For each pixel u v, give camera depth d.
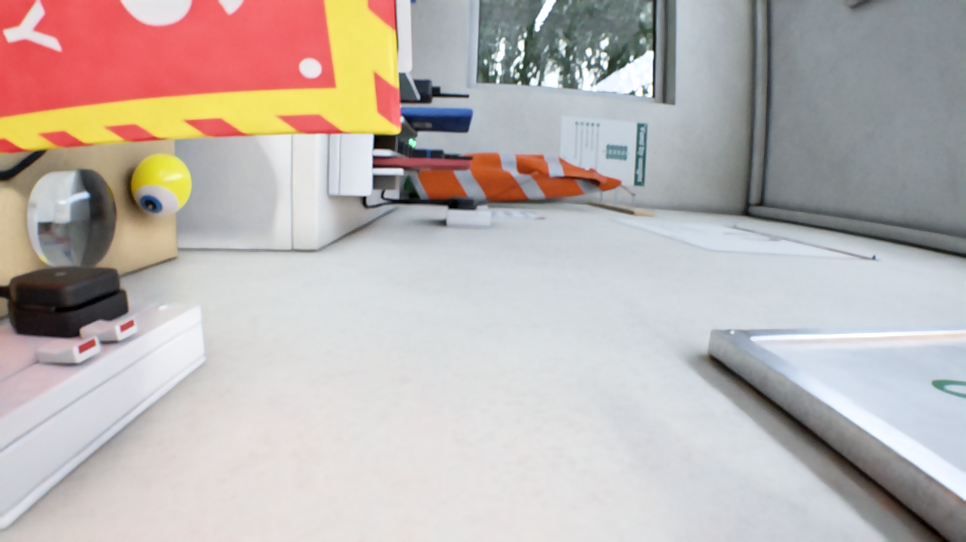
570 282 0.482
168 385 0.200
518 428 0.193
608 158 2.193
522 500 0.146
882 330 0.274
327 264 0.529
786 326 0.343
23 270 0.288
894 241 1.309
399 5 0.202
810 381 0.195
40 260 0.306
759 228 1.423
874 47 1.371
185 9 0.147
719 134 2.183
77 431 0.135
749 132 2.184
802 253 0.815
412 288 0.431
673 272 0.561
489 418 0.201
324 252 0.609
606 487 0.153
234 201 0.590
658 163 2.205
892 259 0.839
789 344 0.262
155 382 0.188
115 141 0.194
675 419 0.200
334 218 0.688
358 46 0.165
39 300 0.165
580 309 0.381
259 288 0.407
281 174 0.586
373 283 0.445
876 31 1.347
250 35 0.159
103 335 0.166
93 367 0.147
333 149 0.630
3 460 0.100
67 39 0.148
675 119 2.165
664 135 2.179
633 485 0.153
